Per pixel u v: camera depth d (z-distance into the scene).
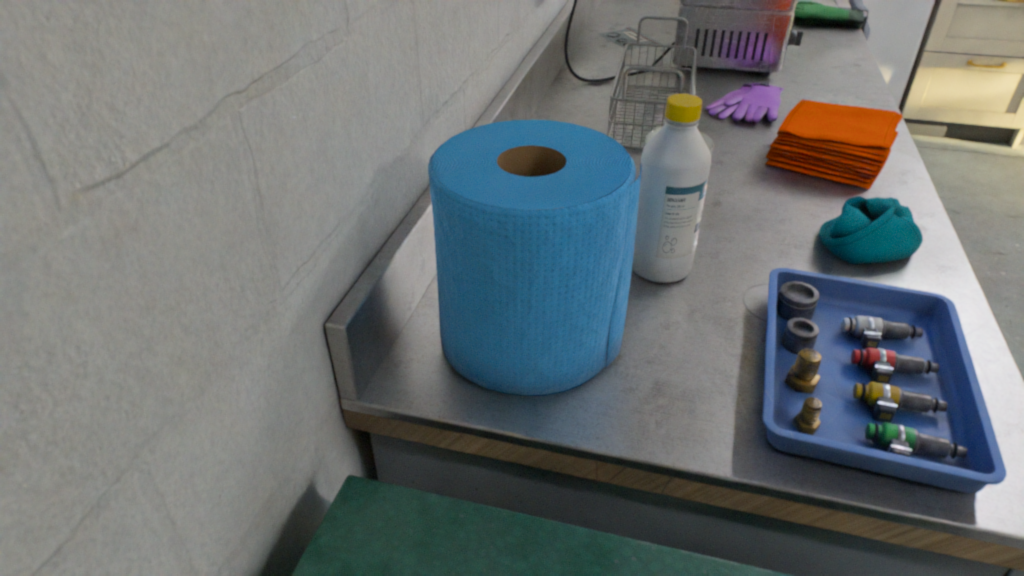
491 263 0.557
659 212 0.730
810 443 0.559
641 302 0.755
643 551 0.515
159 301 0.395
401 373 0.669
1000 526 0.528
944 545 0.546
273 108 0.475
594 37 1.512
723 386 0.651
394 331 0.698
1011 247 2.447
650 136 1.044
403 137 0.702
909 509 0.541
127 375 0.380
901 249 0.789
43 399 0.329
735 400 0.636
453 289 0.605
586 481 0.633
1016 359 1.983
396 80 0.665
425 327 0.724
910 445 0.568
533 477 0.650
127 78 0.349
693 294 0.765
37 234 0.313
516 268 0.552
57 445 0.341
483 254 0.555
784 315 0.721
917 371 0.645
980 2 2.782
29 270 0.311
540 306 0.573
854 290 0.734
